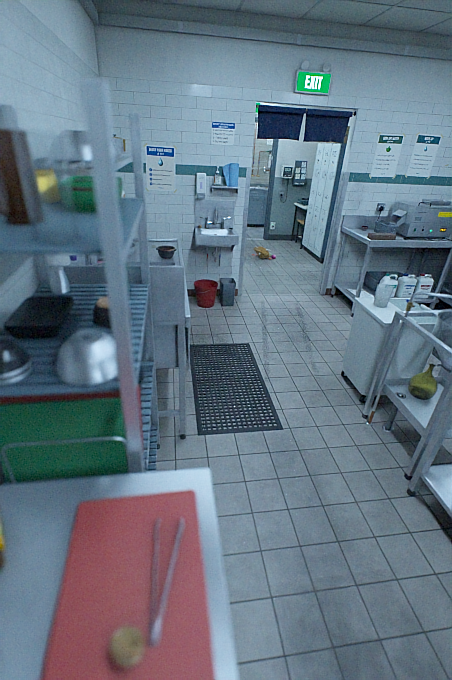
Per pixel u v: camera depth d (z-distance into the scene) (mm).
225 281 4213
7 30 1351
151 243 3192
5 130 1310
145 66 3205
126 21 2997
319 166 5786
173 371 2957
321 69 3409
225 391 2754
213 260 4212
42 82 1719
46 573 757
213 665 622
